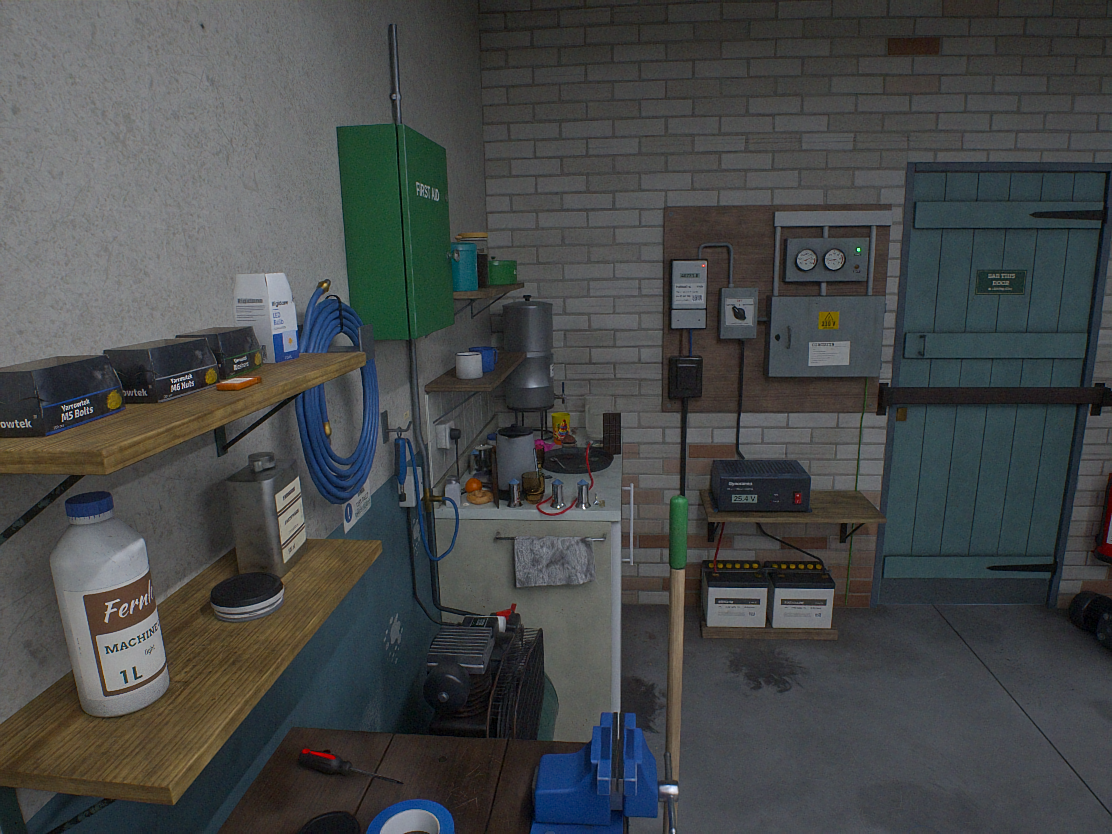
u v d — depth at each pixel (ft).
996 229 9.529
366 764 3.649
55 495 1.837
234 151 3.545
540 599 7.443
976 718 8.182
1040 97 9.025
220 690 2.339
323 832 3.148
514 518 7.254
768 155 9.533
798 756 7.693
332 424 4.808
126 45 2.718
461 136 8.534
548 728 6.071
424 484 6.720
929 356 9.954
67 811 2.410
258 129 3.778
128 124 2.751
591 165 9.774
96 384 2.005
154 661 2.253
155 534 2.952
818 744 7.874
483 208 9.888
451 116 8.033
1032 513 10.411
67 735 2.093
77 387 1.927
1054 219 9.363
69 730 2.117
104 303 2.645
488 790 3.458
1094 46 8.813
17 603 2.233
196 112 3.209
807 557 10.832
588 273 10.132
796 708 8.538
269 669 2.466
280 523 3.164
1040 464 10.227
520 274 10.219
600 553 7.259
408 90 6.424
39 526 2.332
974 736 7.869
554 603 7.439
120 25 2.678
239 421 3.628
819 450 10.423
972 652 9.580
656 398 10.469
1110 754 7.421
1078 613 9.853
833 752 7.731
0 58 2.131
